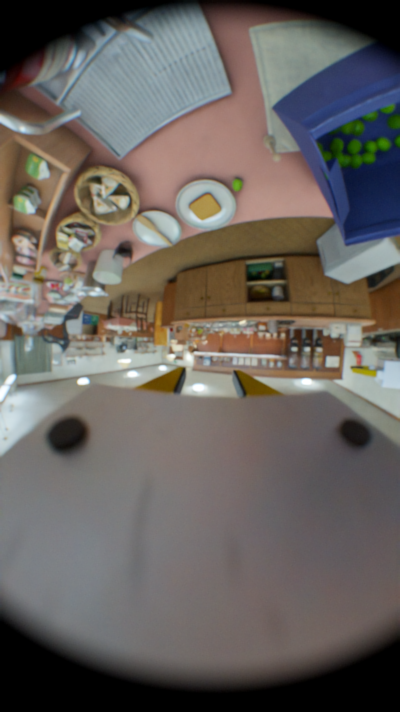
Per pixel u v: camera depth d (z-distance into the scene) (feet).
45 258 0.812
